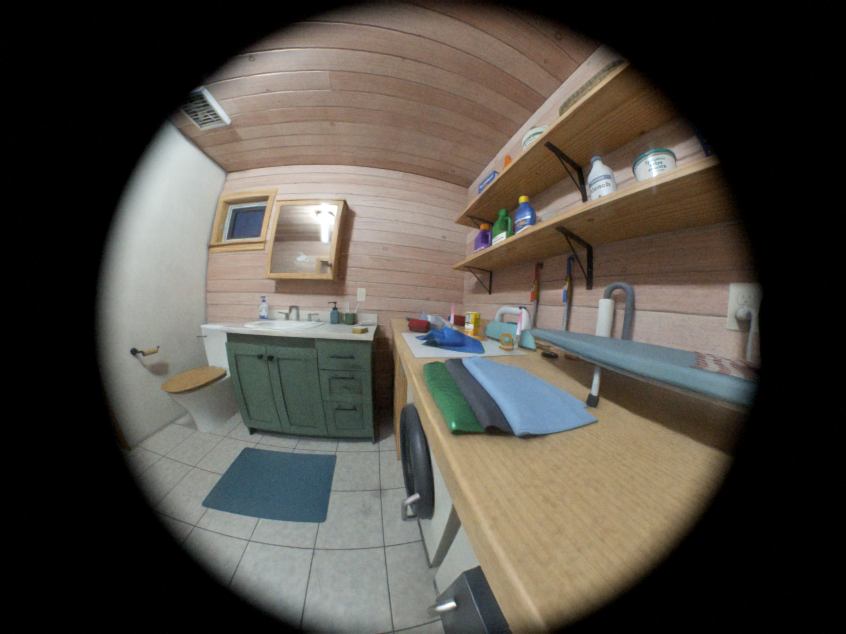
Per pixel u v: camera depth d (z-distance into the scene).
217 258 0.902
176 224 0.484
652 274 0.276
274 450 0.734
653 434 0.083
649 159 0.139
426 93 0.517
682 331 0.203
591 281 0.476
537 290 0.719
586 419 0.131
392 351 1.434
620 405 0.148
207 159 0.506
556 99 0.373
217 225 0.834
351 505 0.555
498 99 0.502
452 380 0.230
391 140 0.889
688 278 0.182
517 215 0.649
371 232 1.294
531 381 0.204
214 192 0.711
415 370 0.282
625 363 0.115
